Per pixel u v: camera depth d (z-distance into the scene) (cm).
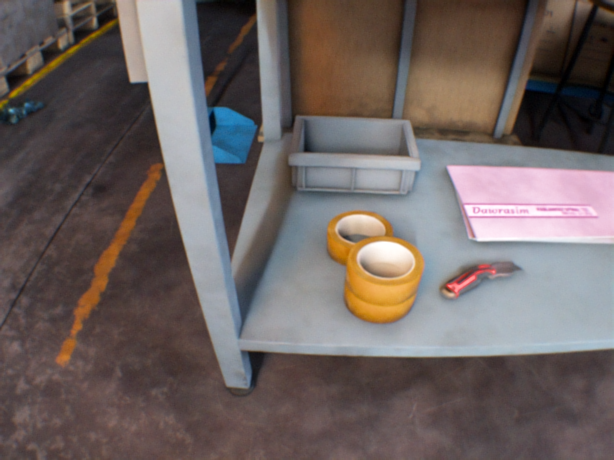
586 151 148.7
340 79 122.1
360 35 110.9
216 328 65.1
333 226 80.0
